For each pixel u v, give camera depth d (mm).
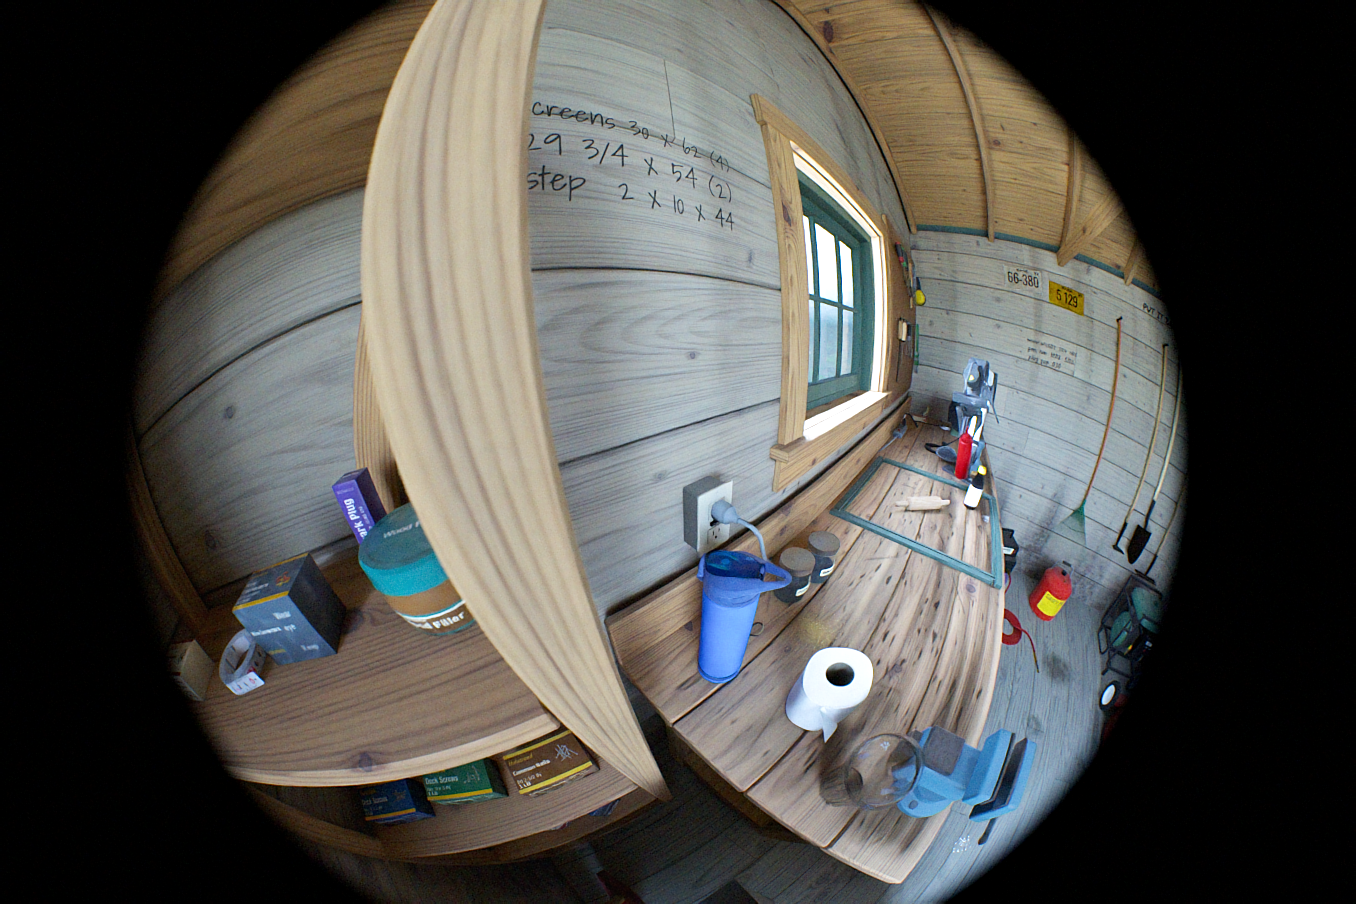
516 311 55
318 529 165
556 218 228
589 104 178
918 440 1206
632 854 387
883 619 426
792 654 414
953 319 1207
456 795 154
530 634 80
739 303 409
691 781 680
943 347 1340
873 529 663
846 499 808
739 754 270
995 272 807
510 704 100
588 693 107
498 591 70
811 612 488
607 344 310
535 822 167
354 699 72
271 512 124
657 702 365
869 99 448
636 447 375
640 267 306
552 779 212
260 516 113
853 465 881
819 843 110
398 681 94
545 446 69
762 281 426
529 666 83
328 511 171
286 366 117
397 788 123
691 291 352
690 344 377
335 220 100
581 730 115
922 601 430
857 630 423
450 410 53
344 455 176
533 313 60
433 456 53
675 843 430
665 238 305
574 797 214
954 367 1316
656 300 327
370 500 149
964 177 516
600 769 260
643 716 653
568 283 262
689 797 615
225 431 73
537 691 90
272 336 99
